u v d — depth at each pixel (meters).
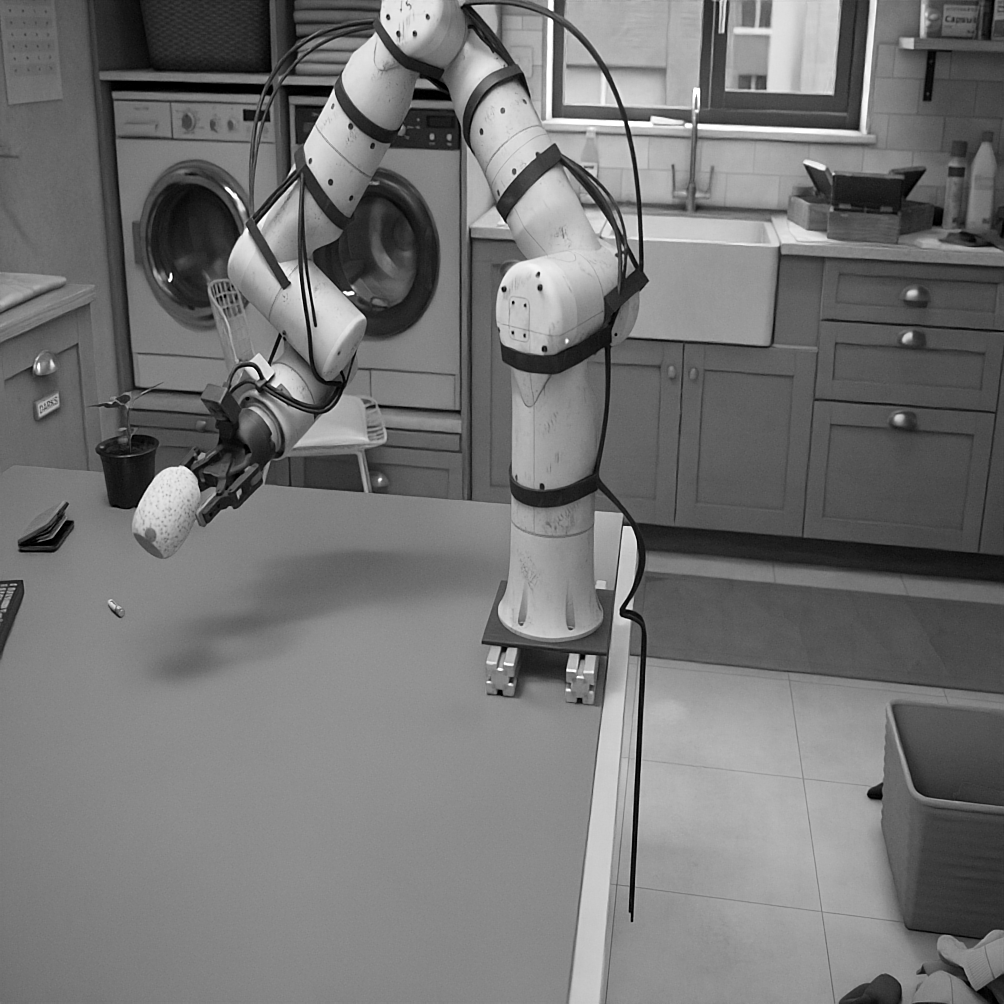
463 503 2.153
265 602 1.768
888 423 3.648
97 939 1.112
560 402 1.489
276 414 1.639
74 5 3.570
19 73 3.292
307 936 1.123
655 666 3.243
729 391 3.712
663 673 3.208
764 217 4.016
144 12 3.748
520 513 1.556
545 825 1.288
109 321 3.902
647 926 2.299
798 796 2.702
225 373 3.965
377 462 3.886
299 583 1.831
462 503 2.153
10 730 1.435
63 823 1.272
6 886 1.177
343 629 1.695
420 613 1.746
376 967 1.088
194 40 3.742
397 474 3.895
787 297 3.613
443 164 3.647
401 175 3.679
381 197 3.684
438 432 3.884
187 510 1.519
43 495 2.146
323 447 3.286
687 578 3.751
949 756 2.528
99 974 1.071
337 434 3.287
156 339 3.971
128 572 1.854
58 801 1.307
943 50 3.639
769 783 2.747
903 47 3.787
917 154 3.969
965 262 3.458
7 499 2.124
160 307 3.937
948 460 3.655
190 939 1.115
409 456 3.862
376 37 1.562
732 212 4.107
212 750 1.406
